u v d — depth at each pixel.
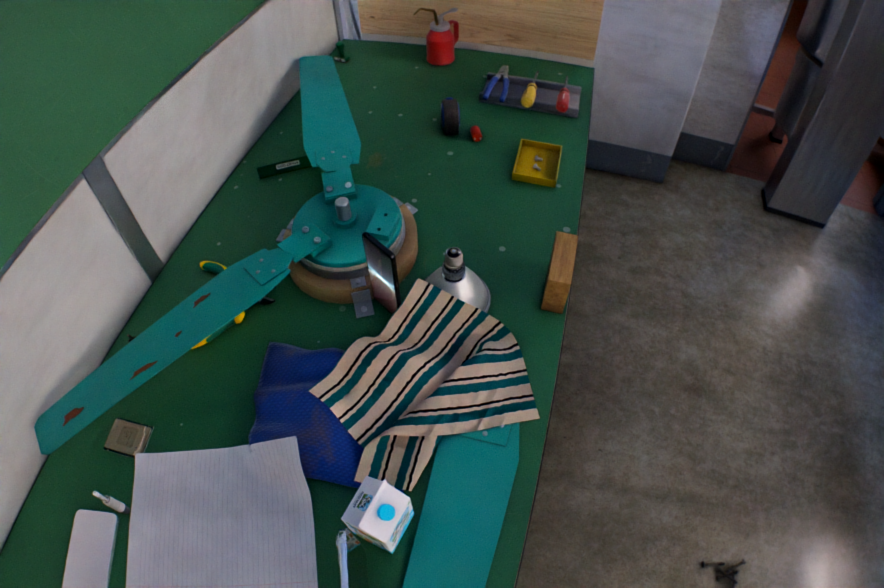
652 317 1.755
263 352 0.794
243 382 0.763
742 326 1.712
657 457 1.451
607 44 1.754
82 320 0.737
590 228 2.020
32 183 0.574
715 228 2.006
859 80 1.447
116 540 0.612
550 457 1.476
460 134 1.109
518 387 0.739
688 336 1.700
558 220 0.941
